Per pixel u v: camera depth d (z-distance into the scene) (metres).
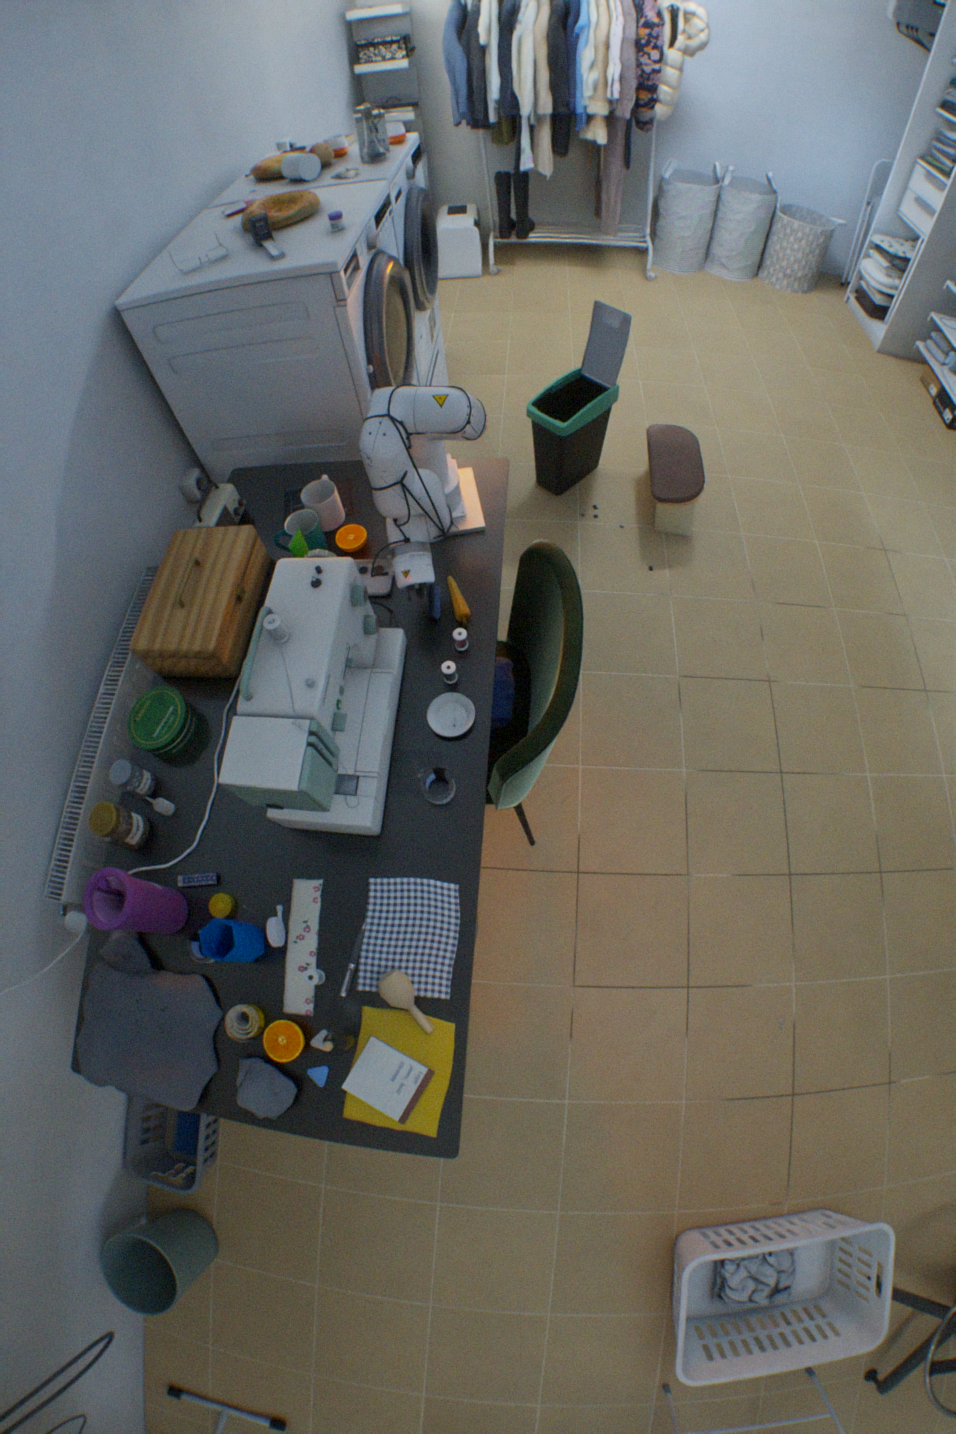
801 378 2.606
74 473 1.135
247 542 1.179
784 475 2.299
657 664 1.946
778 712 1.849
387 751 1.056
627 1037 1.475
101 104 0.847
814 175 2.564
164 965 0.944
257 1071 0.832
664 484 2.032
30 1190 0.880
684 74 2.173
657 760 1.808
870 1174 1.223
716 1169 1.293
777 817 1.705
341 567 0.922
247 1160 1.359
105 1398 0.841
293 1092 0.826
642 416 2.478
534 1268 1.208
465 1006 0.904
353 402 1.407
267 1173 1.344
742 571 2.091
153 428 1.408
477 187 2.991
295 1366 1.071
